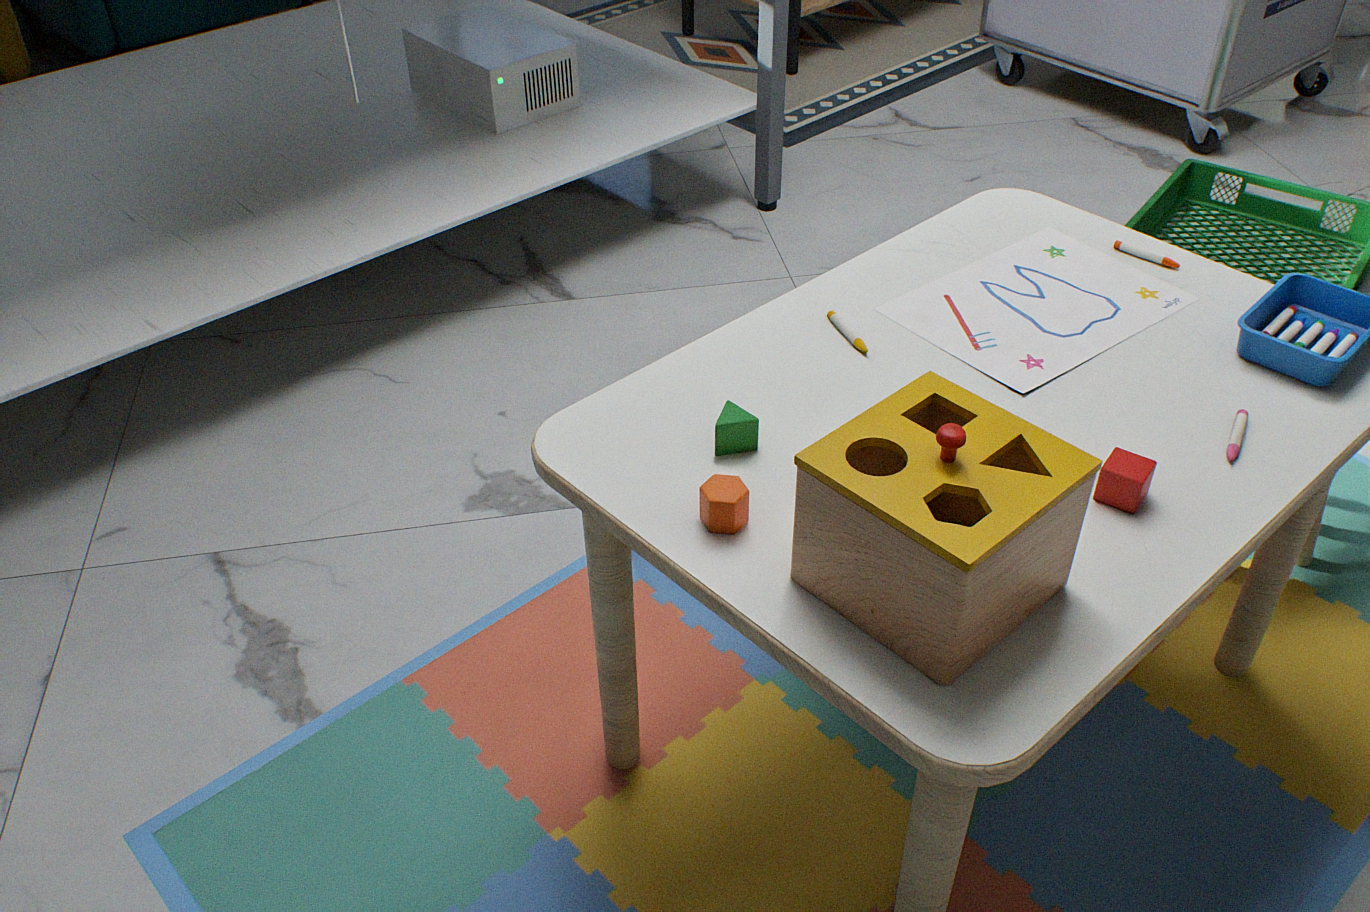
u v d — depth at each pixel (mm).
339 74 2597
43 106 2482
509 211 2587
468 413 2023
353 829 1390
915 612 890
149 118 2427
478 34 2408
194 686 1568
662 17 3503
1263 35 2666
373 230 2047
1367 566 1703
